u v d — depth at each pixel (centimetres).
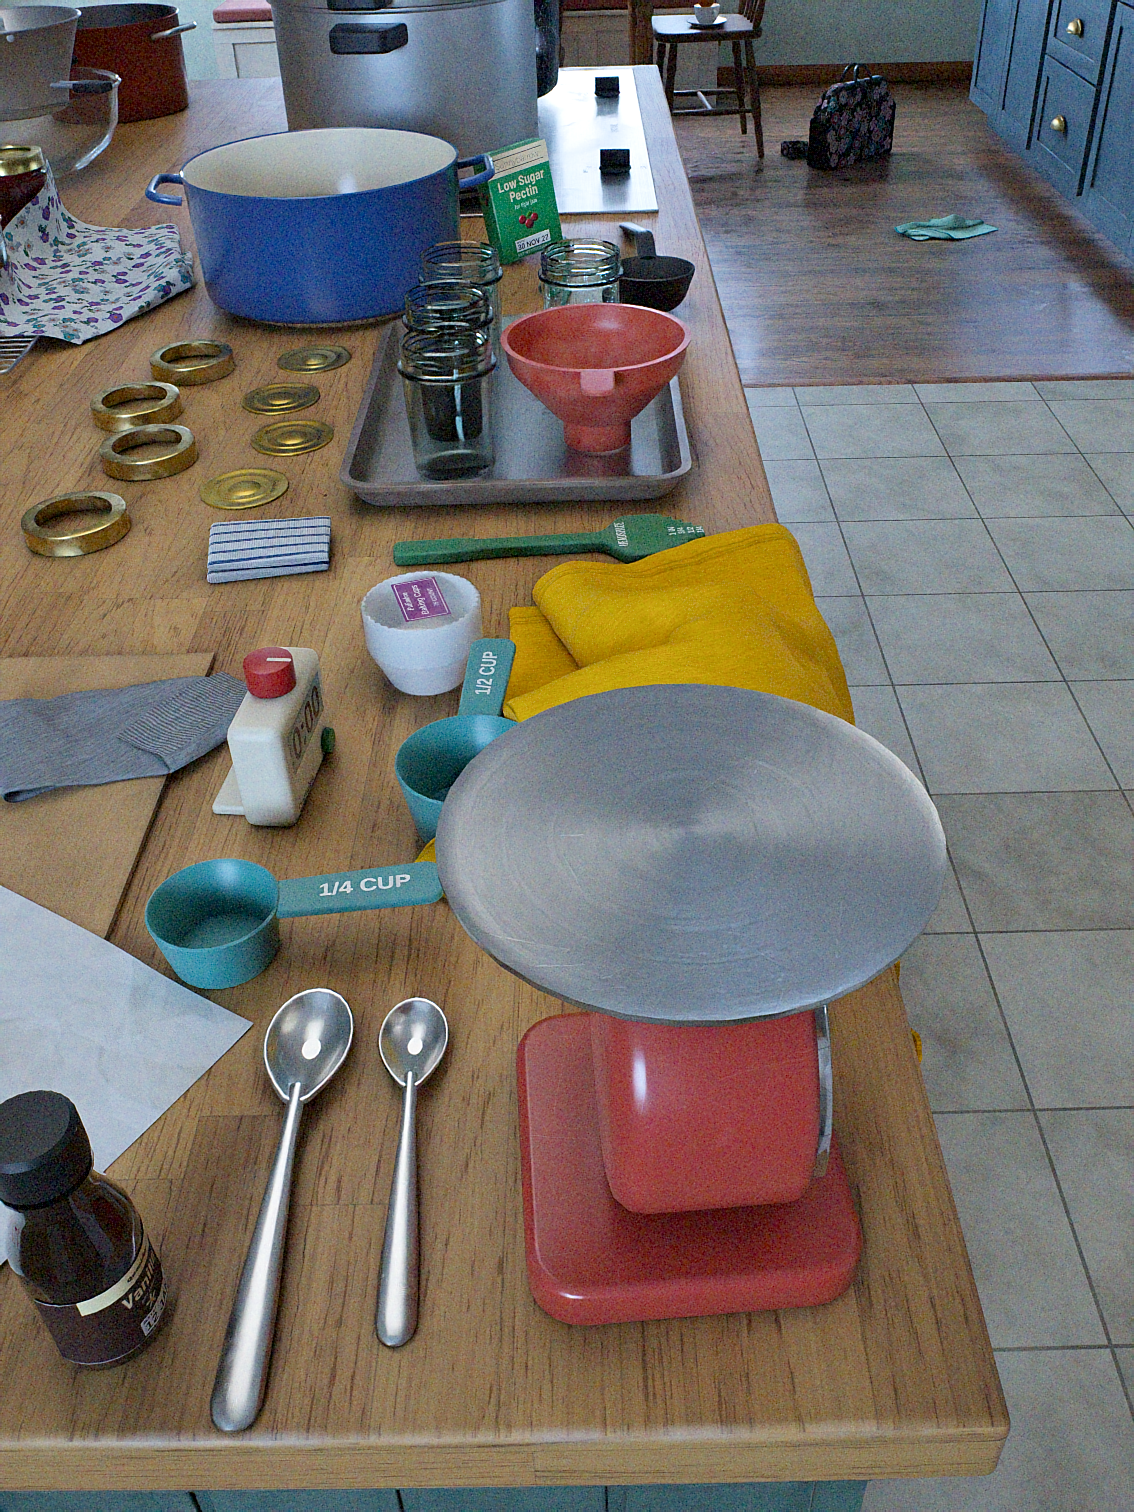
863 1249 48.9
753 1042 40.9
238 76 589.2
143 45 192.9
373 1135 53.4
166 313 130.6
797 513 288.0
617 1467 44.9
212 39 619.2
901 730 225.7
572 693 67.5
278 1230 49.3
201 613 85.5
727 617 72.1
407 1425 44.2
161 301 131.8
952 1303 47.1
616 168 164.7
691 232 146.7
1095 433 316.4
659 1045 40.8
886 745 222.5
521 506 96.0
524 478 94.2
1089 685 234.7
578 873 40.1
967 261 418.4
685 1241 46.9
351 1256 49.2
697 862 40.3
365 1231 50.0
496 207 135.3
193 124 195.4
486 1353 46.1
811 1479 45.6
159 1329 46.6
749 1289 45.8
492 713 69.2
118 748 72.8
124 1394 45.2
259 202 117.1
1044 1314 142.7
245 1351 45.8
